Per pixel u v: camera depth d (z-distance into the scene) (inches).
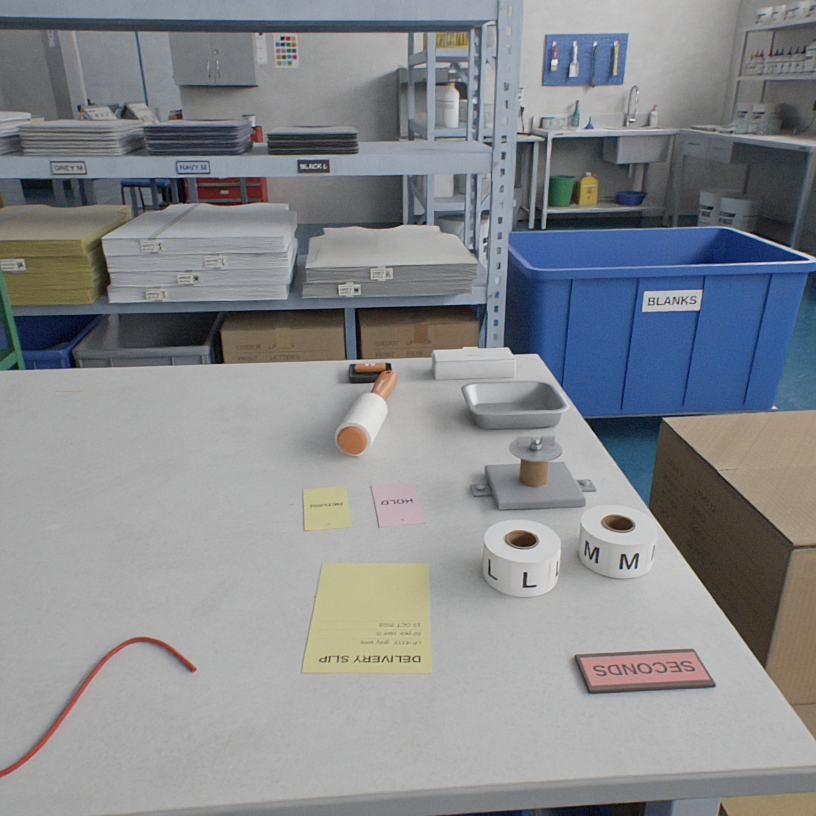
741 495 38.35
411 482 34.85
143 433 40.01
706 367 104.61
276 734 21.46
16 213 107.35
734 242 119.72
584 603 26.70
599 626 25.58
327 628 25.52
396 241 108.32
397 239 109.71
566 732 21.46
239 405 43.41
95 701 22.71
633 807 44.81
